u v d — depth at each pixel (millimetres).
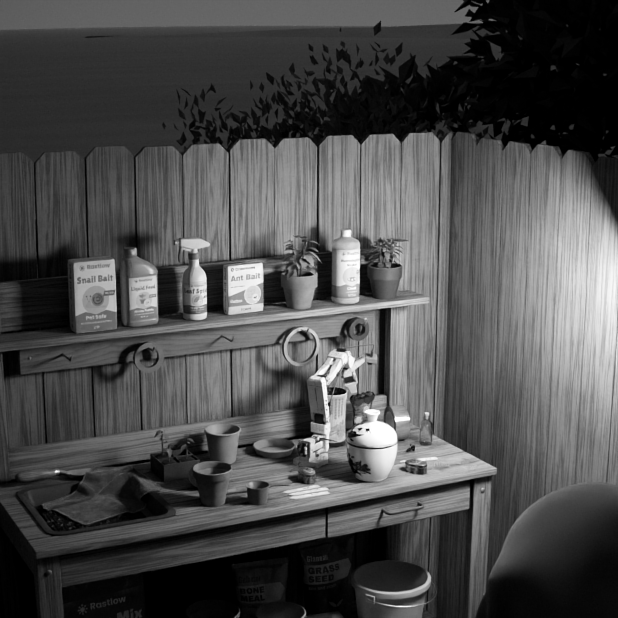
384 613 3794
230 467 3446
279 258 3860
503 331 3980
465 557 3805
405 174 4079
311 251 3978
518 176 3825
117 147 3616
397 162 4055
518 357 3920
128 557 3254
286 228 3921
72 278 3468
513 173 3846
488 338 4056
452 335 4245
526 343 3873
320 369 3798
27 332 3504
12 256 3540
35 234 3558
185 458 3654
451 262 4206
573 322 3657
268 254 3909
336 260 3845
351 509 3541
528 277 3831
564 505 2964
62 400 3695
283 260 3867
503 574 2864
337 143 3941
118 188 3643
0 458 3559
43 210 3553
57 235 3587
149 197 3695
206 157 3751
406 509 3587
